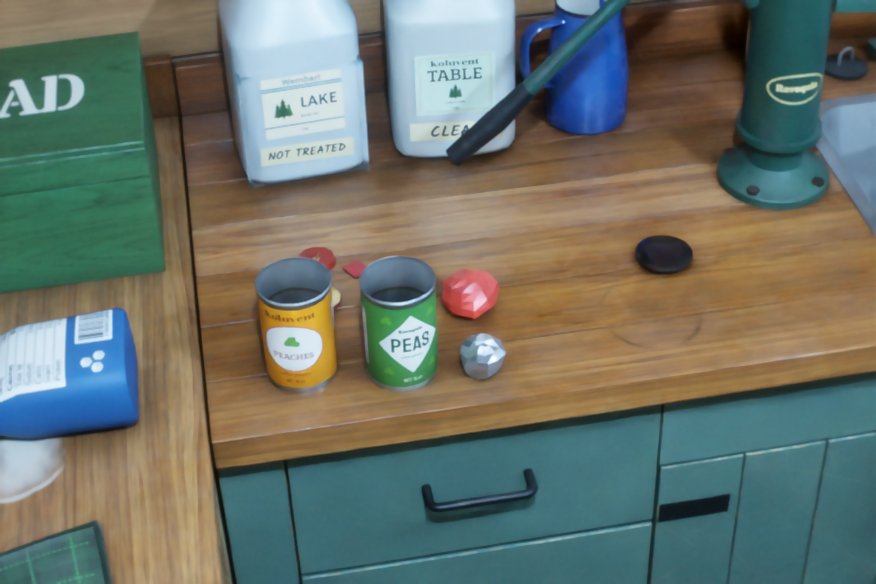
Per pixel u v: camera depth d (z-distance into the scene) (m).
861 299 1.658
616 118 1.916
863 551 1.852
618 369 1.583
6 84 1.728
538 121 1.947
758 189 1.793
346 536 1.675
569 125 1.913
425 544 1.705
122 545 1.416
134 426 1.539
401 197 1.829
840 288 1.674
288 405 1.556
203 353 1.623
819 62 1.708
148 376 1.596
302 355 1.541
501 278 1.705
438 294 1.687
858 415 1.705
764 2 1.671
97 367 1.488
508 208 1.805
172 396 1.572
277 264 1.556
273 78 1.760
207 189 1.854
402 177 1.861
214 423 1.539
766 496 1.758
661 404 1.641
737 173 1.818
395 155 1.898
